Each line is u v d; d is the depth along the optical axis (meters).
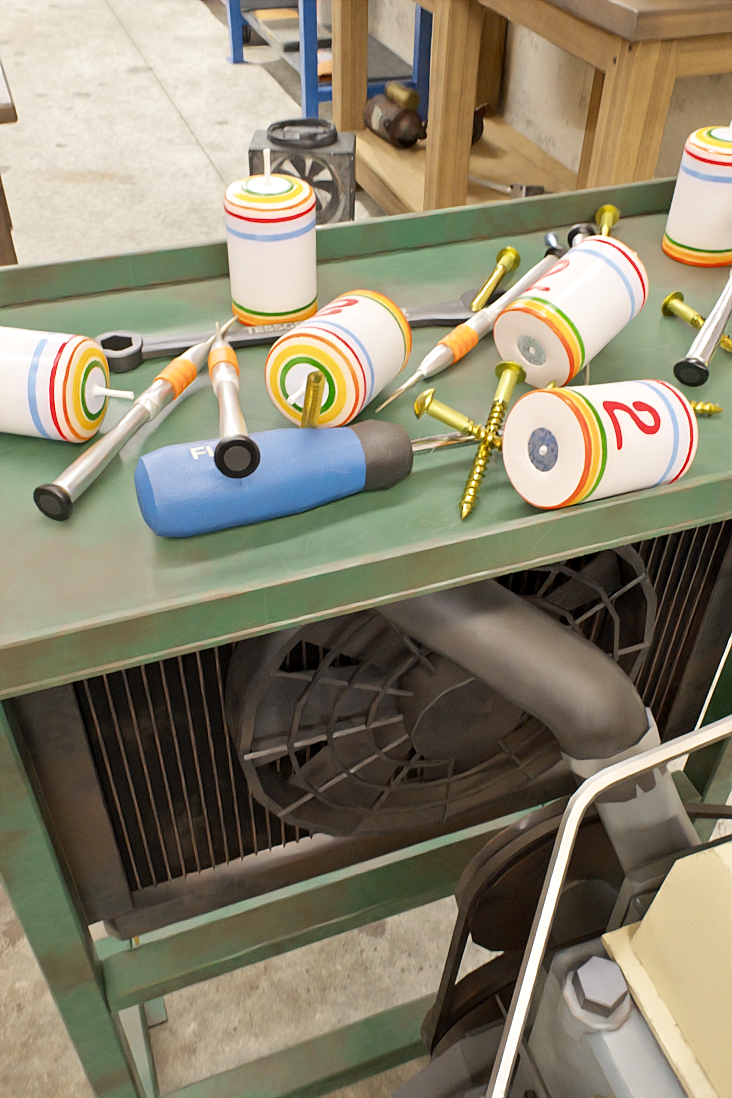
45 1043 1.225
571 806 0.423
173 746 0.751
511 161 2.981
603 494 0.327
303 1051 1.161
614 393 0.325
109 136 3.641
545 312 0.383
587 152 2.685
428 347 0.437
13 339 0.357
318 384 0.309
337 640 0.679
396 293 0.476
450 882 0.948
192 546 0.334
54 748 0.691
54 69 4.233
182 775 0.773
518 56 3.112
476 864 0.590
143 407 0.377
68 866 0.785
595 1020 0.397
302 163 2.898
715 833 1.465
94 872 0.802
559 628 0.479
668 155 2.518
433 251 0.512
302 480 0.331
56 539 0.335
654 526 0.342
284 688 0.712
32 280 0.455
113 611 0.310
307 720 0.731
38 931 0.755
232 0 4.195
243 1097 1.123
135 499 0.352
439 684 0.696
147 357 0.421
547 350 0.391
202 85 4.117
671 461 0.334
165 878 0.862
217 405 0.399
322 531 0.341
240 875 0.883
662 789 0.481
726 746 0.968
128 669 0.681
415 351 0.434
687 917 0.365
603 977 0.399
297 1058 1.155
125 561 0.327
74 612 0.309
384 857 1.352
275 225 0.412
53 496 0.333
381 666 0.712
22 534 0.337
